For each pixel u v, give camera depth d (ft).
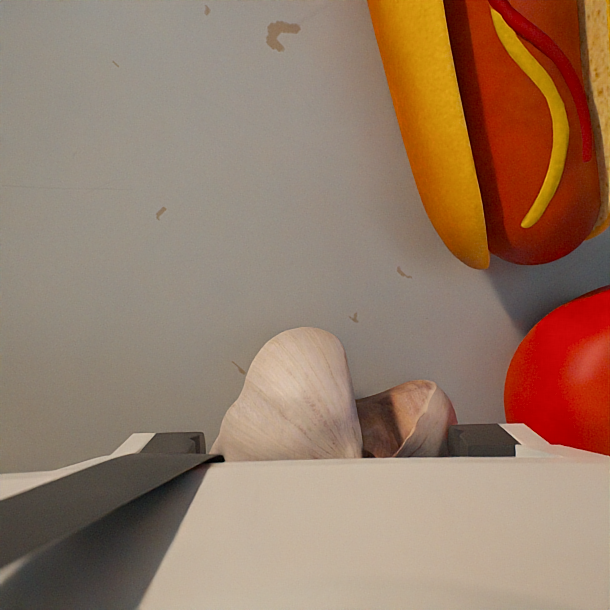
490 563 0.179
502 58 0.395
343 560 0.182
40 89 0.464
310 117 0.484
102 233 0.487
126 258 0.492
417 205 0.505
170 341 0.508
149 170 0.481
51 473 0.270
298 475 0.246
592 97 0.416
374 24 0.423
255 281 0.505
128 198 0.484
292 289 0.509
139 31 0.463
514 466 0.251
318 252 0.505
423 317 0.524
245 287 0.505
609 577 0.173
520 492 0.226
